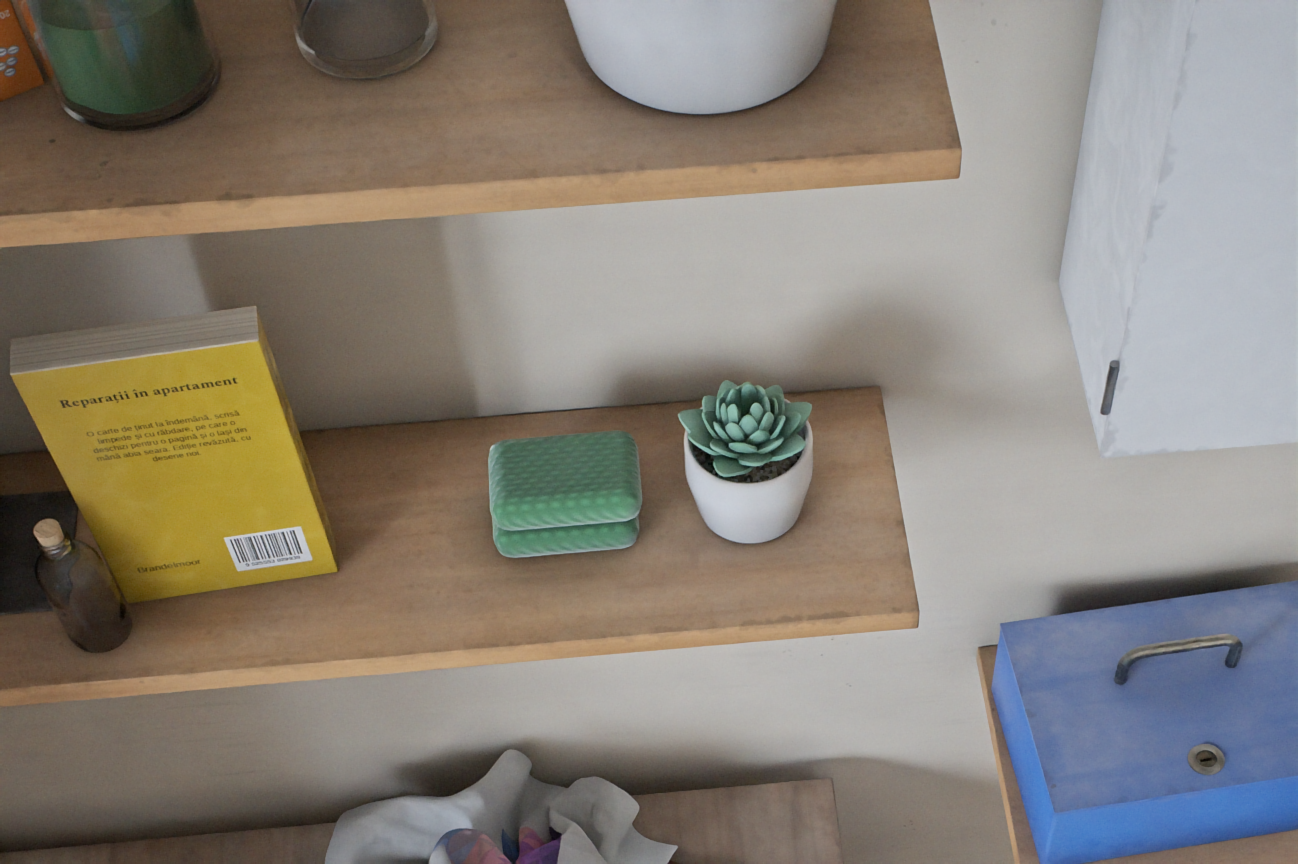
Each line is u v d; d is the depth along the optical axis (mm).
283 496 1135
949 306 1233
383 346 1209
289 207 865
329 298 1170
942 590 1501
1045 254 1203
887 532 1223
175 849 1633
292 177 866
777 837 1642
